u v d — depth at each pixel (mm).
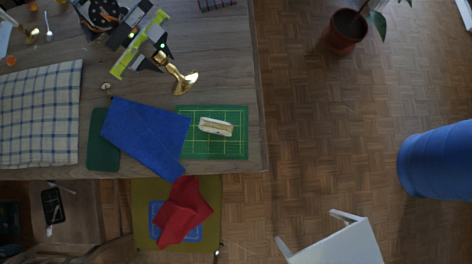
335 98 1618
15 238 1440
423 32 1717
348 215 1253
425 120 1606
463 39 1725
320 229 1497
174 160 797
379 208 1516
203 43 863
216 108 826
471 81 1665
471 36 1735
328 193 1529
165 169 792
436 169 1160
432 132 1297
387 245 1479
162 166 794
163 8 885
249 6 915
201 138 812
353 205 1519
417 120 1605
